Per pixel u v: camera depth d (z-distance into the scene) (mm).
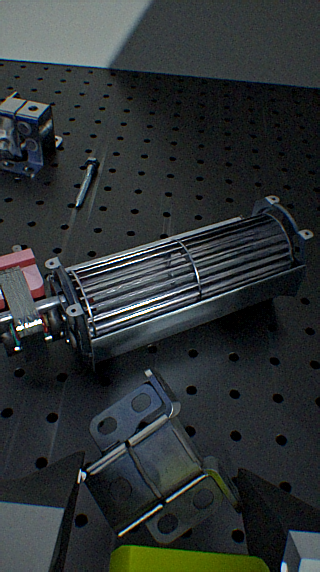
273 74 530
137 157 428
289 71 526
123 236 360
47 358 287
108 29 507
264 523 156
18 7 497
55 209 376
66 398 271
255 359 295
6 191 387
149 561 101
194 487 207
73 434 257
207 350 298
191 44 513
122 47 521
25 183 395
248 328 310
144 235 362
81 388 275
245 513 179
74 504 169
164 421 175
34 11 499
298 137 467
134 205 385
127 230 365
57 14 500
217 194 400
